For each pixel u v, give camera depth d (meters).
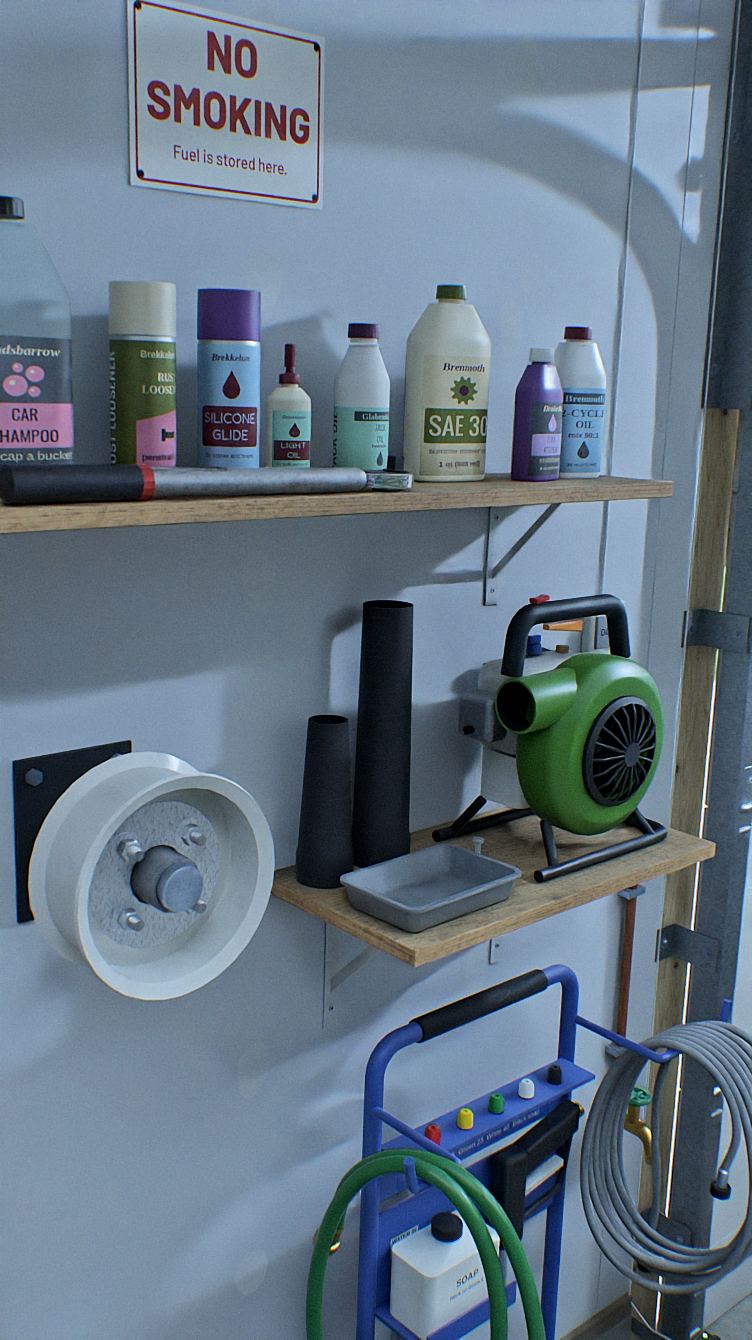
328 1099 1.744
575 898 1.560
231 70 1.357
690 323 1.959
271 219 1.427
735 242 1.986
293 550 1.532
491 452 1.725
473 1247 1.686
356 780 1.609
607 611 1.708
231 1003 1.598
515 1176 1.791
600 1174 1.909
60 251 1.271
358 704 1.597
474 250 1.638
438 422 1.506
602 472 1.887
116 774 1.272
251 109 1.382
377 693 1.567
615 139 1.774
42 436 1.178
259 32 1.371
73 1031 1.449
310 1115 1.727
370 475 1.347
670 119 1.843
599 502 1.895
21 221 1.239
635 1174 2.304
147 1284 1.591
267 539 1.504
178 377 1.385
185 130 1.334
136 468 1.163
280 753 1.576
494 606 1.785
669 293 1.914
